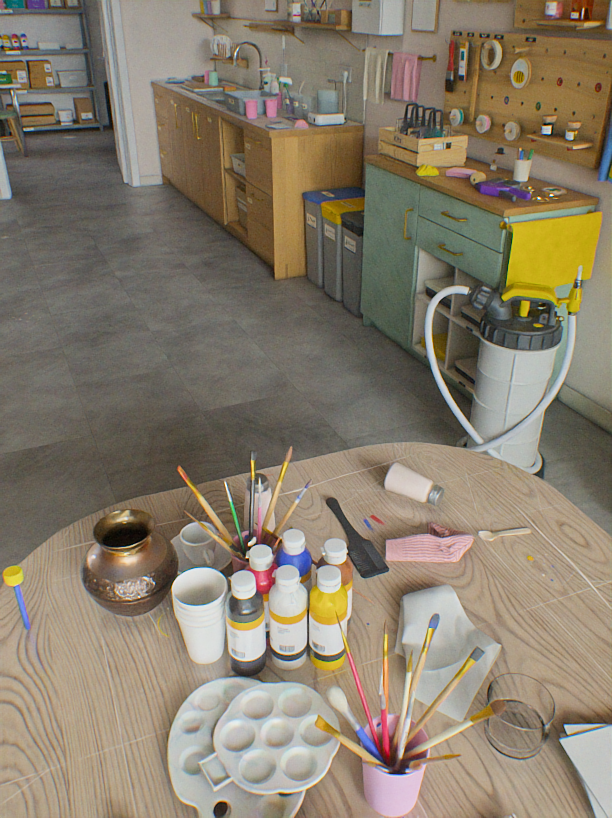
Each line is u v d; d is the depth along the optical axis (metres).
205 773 0.858
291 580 0.952
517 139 3.096
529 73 2.906
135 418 3.082
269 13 5.264
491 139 3.250
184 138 5.819
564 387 3.183
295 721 0.920
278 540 1.018
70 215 5.875
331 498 1.361
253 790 0.841
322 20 4.213
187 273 4.674
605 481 2.696
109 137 9.030
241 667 1.004
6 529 2.443
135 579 1.035
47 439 2.935
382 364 3.539
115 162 7.708
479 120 3.234
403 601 1.110
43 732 0.936
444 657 1.037
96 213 5.931
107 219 5.776
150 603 1.060
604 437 2.964
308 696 0.956
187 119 5.629
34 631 1.084
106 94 9.403
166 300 4.263
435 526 1.261
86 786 0.873
